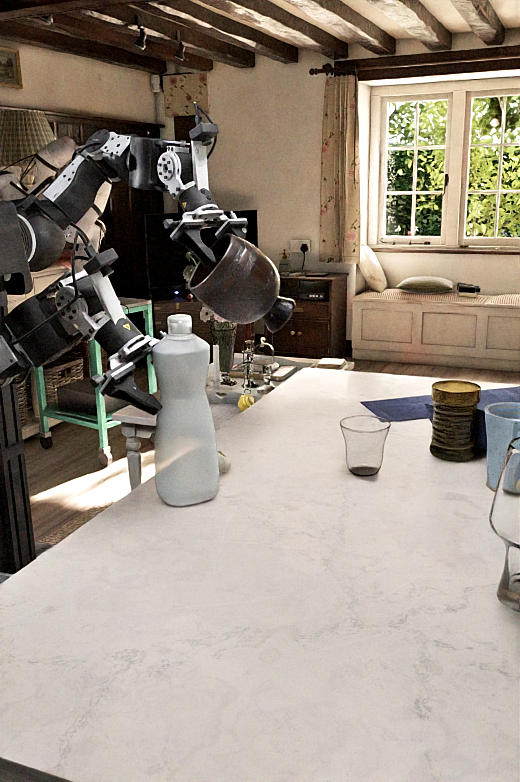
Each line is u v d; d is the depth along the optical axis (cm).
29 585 84.8
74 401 352.4
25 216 135.9
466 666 69.3
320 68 500.7
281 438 131.9
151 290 565.6
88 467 341.2
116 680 68.2
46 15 298.9
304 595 81.7
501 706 63.9
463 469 116.2
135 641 74.0
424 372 498.3
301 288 529.8
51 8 287.3
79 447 367.6
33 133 372.2
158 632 75.4
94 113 486.4
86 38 407.8
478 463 118.6
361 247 520.5
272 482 112.6
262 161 534.3
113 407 351.3
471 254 520.0
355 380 169.3
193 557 90.4
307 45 439.0
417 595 81.2
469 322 498.2
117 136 135.9
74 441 376.3
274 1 371.9
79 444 371.8
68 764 58.4
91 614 78.8
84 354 431.9
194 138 121.6
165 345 99.4
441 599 80.4
